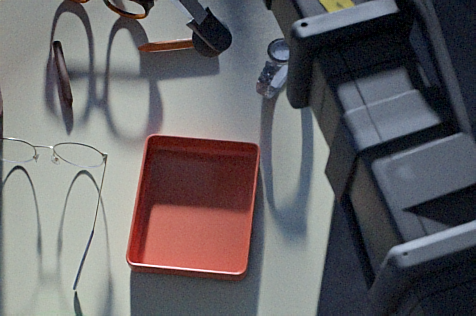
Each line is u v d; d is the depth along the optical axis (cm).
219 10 81.6
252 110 77.8
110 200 74.8
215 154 76.0
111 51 80.1
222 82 78.8
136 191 75.1
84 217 74.3
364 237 133.8
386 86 29.2
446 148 28.0
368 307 129.9
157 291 72.0
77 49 80.2
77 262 72.9
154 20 81.3
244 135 76.9
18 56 80.0
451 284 26.6
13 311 71.4
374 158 28.3
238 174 75.3
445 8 148.6
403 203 27.7
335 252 132.9
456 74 143.9
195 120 77.5
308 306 71.5
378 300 29.8
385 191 27.9
